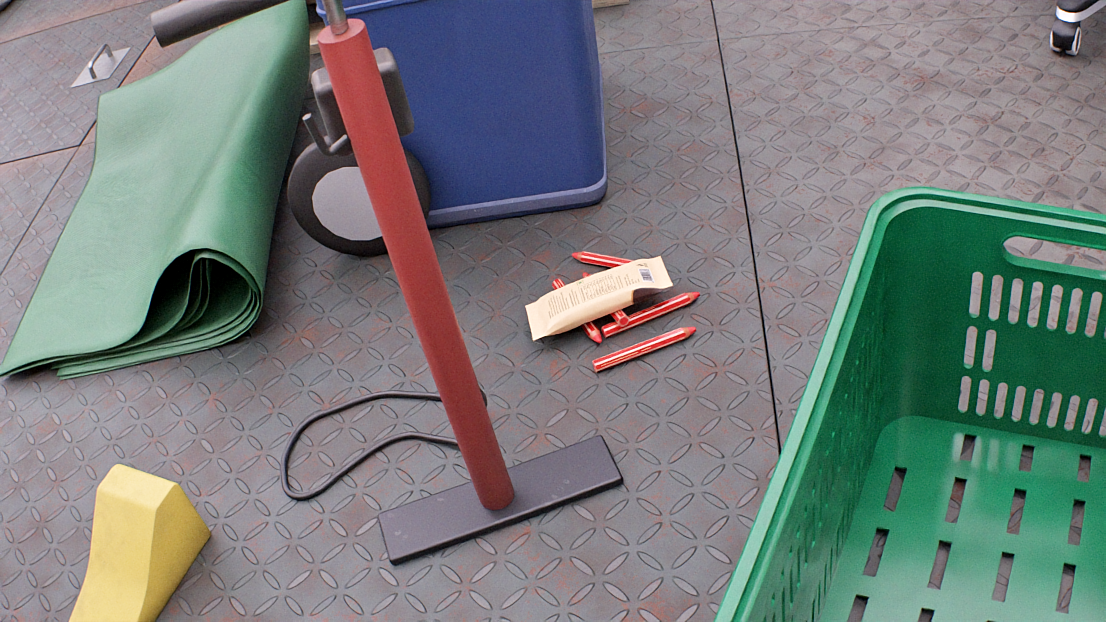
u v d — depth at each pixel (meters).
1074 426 1.029
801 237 1.382
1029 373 1.009
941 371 1.058
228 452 1.260
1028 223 0.896
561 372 1.273
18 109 2.169
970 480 1.038
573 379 1.261
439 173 1.451
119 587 1.076
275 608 1.078
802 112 1.596
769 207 1.438
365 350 1.357
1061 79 1.569
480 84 1.353
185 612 1.087
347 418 1.272
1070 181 1.380
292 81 1.673
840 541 0.980
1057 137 1.458
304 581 1.100
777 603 0.744
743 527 1.067
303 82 1.752
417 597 1.065
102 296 1.499
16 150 2.010
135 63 2.205
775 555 0.703
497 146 1.422
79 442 1.315
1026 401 1.035
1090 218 0.868
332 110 0.830
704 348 1.263
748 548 0.690
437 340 0.957
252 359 1.381
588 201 1.489
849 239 1.364
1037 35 1.677
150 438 1.300
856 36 1.746
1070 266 0.913
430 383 1.294
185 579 1.122
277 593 1.092
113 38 2.344
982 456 1.057
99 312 1.469
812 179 1.469
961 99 1.563
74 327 1.451
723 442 1.154
